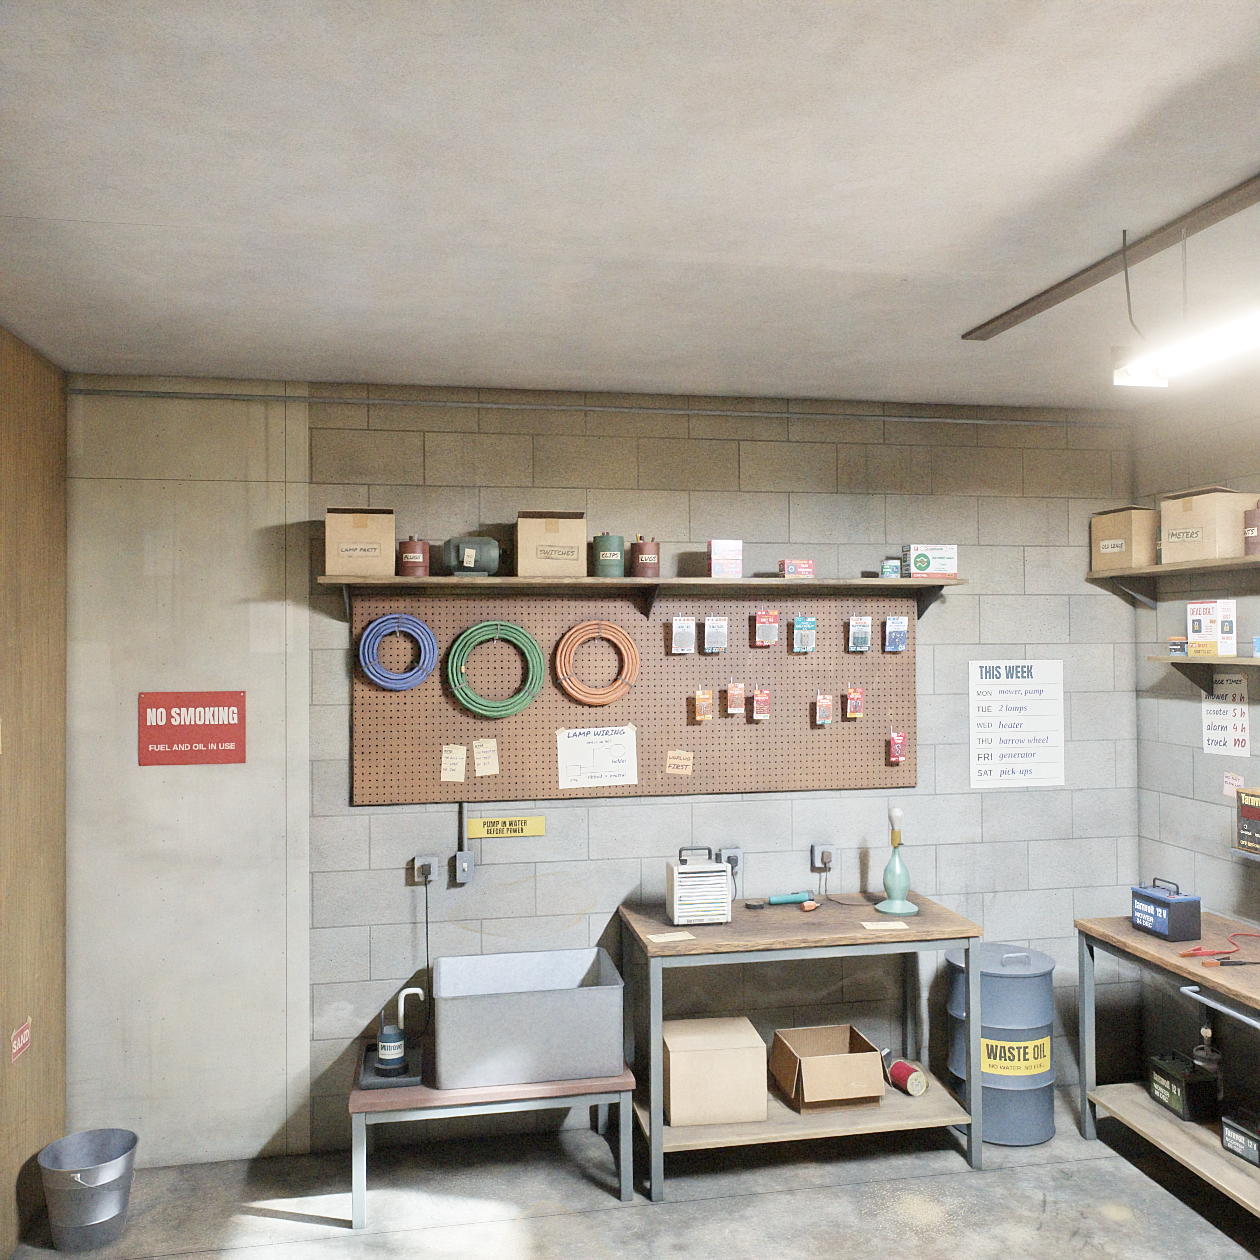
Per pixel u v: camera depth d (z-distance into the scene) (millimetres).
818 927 3796
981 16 1662
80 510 3815
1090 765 4512
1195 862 4204
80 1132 3506
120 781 3824
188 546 3879
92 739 3809
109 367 3740
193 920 3860
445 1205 3552
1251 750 3913
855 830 4319
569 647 4059
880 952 3728
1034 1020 3950
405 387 4027
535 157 2136
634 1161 3842
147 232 2512
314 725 3947
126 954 3817
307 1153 3917
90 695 3811
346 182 2246
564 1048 3569
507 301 3042
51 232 2508
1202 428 4156
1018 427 4478
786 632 4256
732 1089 3740
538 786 4068
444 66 1795
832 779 4280
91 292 2939
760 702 4161
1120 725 4540
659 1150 3571
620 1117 3571
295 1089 3913
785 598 4257
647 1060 4150
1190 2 1629
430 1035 3988
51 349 3506
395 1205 3554
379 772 3963
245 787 3900
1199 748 4179
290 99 1901
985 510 4445
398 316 3176
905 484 4383
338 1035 3944
